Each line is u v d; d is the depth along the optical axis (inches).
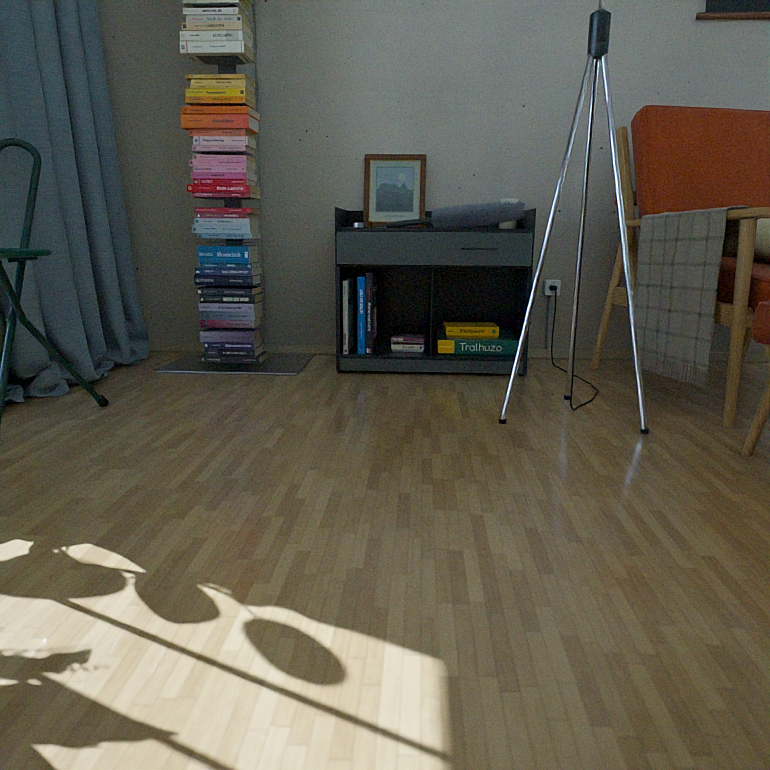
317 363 102.32
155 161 104.62
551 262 104.93
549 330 106.62
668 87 98.21
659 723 27.48
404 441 64.38
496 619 34.78
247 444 63.04
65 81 88.70
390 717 27.68
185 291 109.15
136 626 33.88
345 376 93.25
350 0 97.81
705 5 95.48
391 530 45.08
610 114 64.70
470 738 26.57
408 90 100.23
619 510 48.70
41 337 67.91
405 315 107.39
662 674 30.55
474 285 105.70
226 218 90.87
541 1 96.49
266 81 101.01
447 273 105.49
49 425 68.58
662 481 54.52
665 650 32.32
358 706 28.30
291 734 26.69
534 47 97.94
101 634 33.18
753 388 88.18
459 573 39.46
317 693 29.08
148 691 29.11
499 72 98.98
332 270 107.06
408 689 29.39
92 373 86.21
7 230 75.29
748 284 67.50
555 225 103.60
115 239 99.72
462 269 105.22
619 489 52.72
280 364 99.70
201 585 37.86
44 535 43.88
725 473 56.49
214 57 87.67
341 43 99.22
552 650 32.23
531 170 101.92
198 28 85.41
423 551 42.15
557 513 48.08
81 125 89.91
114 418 71.35
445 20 97.75
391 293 106.69
